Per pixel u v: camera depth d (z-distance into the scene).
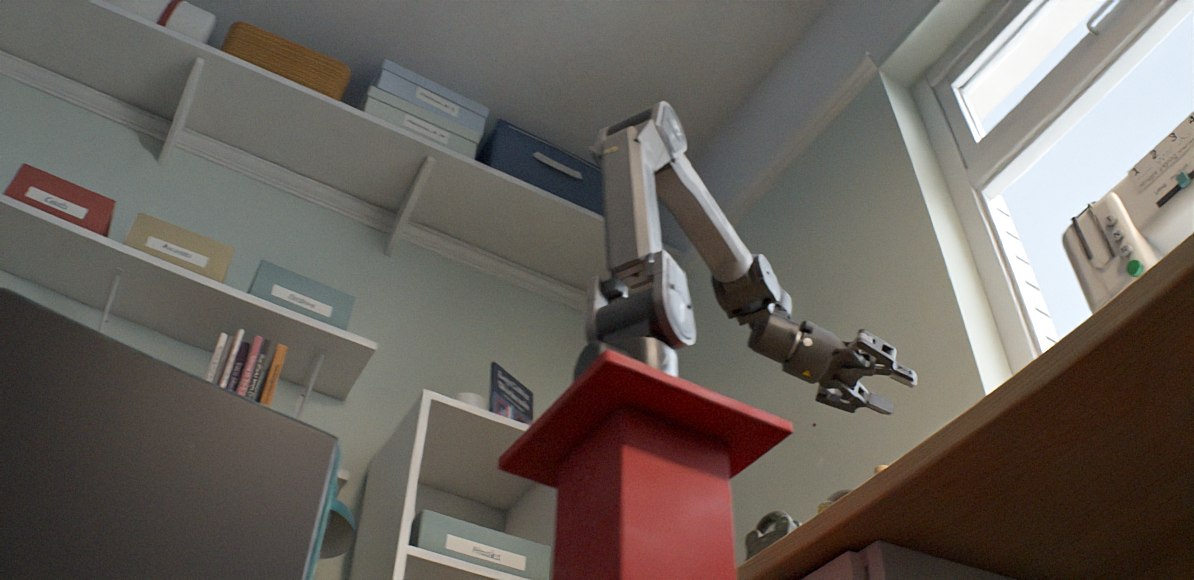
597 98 2.720
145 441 0.848
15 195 1.752
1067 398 0.646
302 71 2.348
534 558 1.747
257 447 0.919
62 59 2.195
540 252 2.667
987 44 1.936
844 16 2.345
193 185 2.285
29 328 0.825
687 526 0.659
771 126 2.499
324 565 1.864
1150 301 0.570
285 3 2.498
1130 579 0.883
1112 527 0.795
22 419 0.779
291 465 0.932
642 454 0.680
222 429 0.905
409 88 2.520
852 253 1.954
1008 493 0.743
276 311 1.921
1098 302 0.859
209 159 2.356
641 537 0.631
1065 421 0.667
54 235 1.771
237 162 2.390
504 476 2.034
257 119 2.341
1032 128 1.711
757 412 0.718
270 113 2.327
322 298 2.032
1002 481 0.729
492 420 1.880
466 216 2.573
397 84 2.502
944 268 1.668
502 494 2.091
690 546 0.649
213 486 0.869
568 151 2.866
